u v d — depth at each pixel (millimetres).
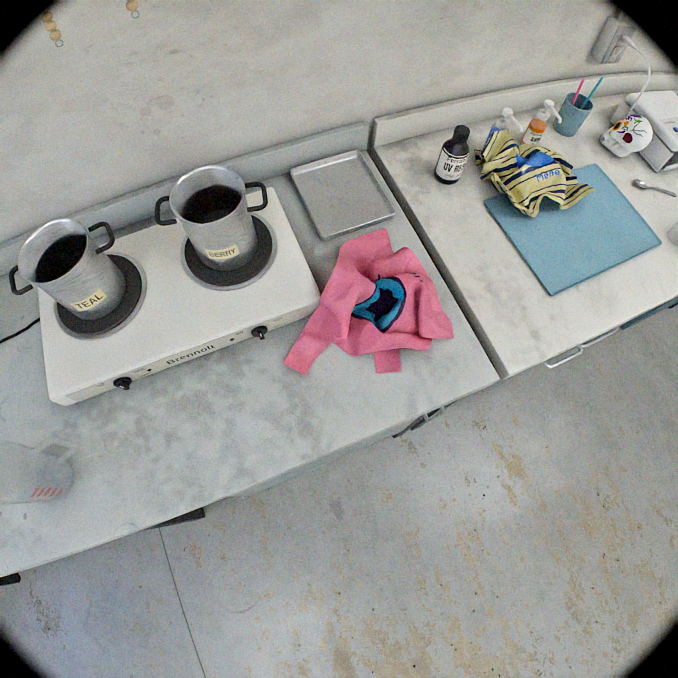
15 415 649
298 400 666
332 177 843
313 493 1451
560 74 890
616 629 1253
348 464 1490
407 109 839
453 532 1402
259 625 1283
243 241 631
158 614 1286
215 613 1294
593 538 1384
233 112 689
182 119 660
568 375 1626
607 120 950
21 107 511
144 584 1322
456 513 1426
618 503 1430
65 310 649
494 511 1428
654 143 846
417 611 1303
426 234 798
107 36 485
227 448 636
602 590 1312
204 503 605
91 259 556
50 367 619
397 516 1423
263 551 1375
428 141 894
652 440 1520
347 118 803
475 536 1396
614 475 1470
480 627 1280
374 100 785
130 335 641
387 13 618
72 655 1211
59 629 1244
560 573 1341
